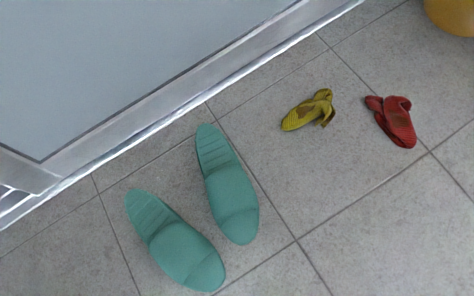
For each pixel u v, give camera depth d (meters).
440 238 0.526
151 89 0.640
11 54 0.430
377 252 0.539
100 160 0.707
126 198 0.638
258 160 0.639
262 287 0.553
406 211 0.553
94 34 0.480
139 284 0.595
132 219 0.619
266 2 0.617
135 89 0.617
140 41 0.535
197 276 0.559
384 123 0.613
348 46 0.696
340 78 0.672
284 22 0.672
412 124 0.582
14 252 0.667
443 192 0.552
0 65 0.433
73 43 0.473
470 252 0.508
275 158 0.634
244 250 0.581
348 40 0.702
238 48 0.660
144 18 0.505
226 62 0.675
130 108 0.643
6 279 0.648
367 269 0.532
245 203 0.559
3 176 0.589
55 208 0.687
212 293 0.565
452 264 0.508
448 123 0.594
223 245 0.592
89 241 0.644
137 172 0.681
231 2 0.572
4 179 0.596
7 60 0.433
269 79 0.704
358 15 0.721
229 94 0.709
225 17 0.592
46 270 0.639
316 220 0.577
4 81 0.455
